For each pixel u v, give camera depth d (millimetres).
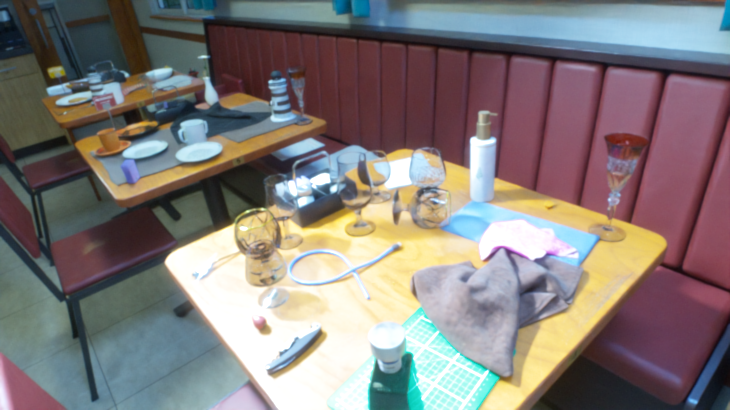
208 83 2020
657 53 1124
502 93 1506
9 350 1864
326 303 818
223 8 3094
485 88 1544
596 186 1337
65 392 1641
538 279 762
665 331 1041
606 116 1257
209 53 3280
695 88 1073
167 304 2029
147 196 1333
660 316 1083
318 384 665
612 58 1186
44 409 666
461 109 1653
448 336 697
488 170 1026
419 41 1692
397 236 981
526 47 1366
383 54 1885
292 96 2550
